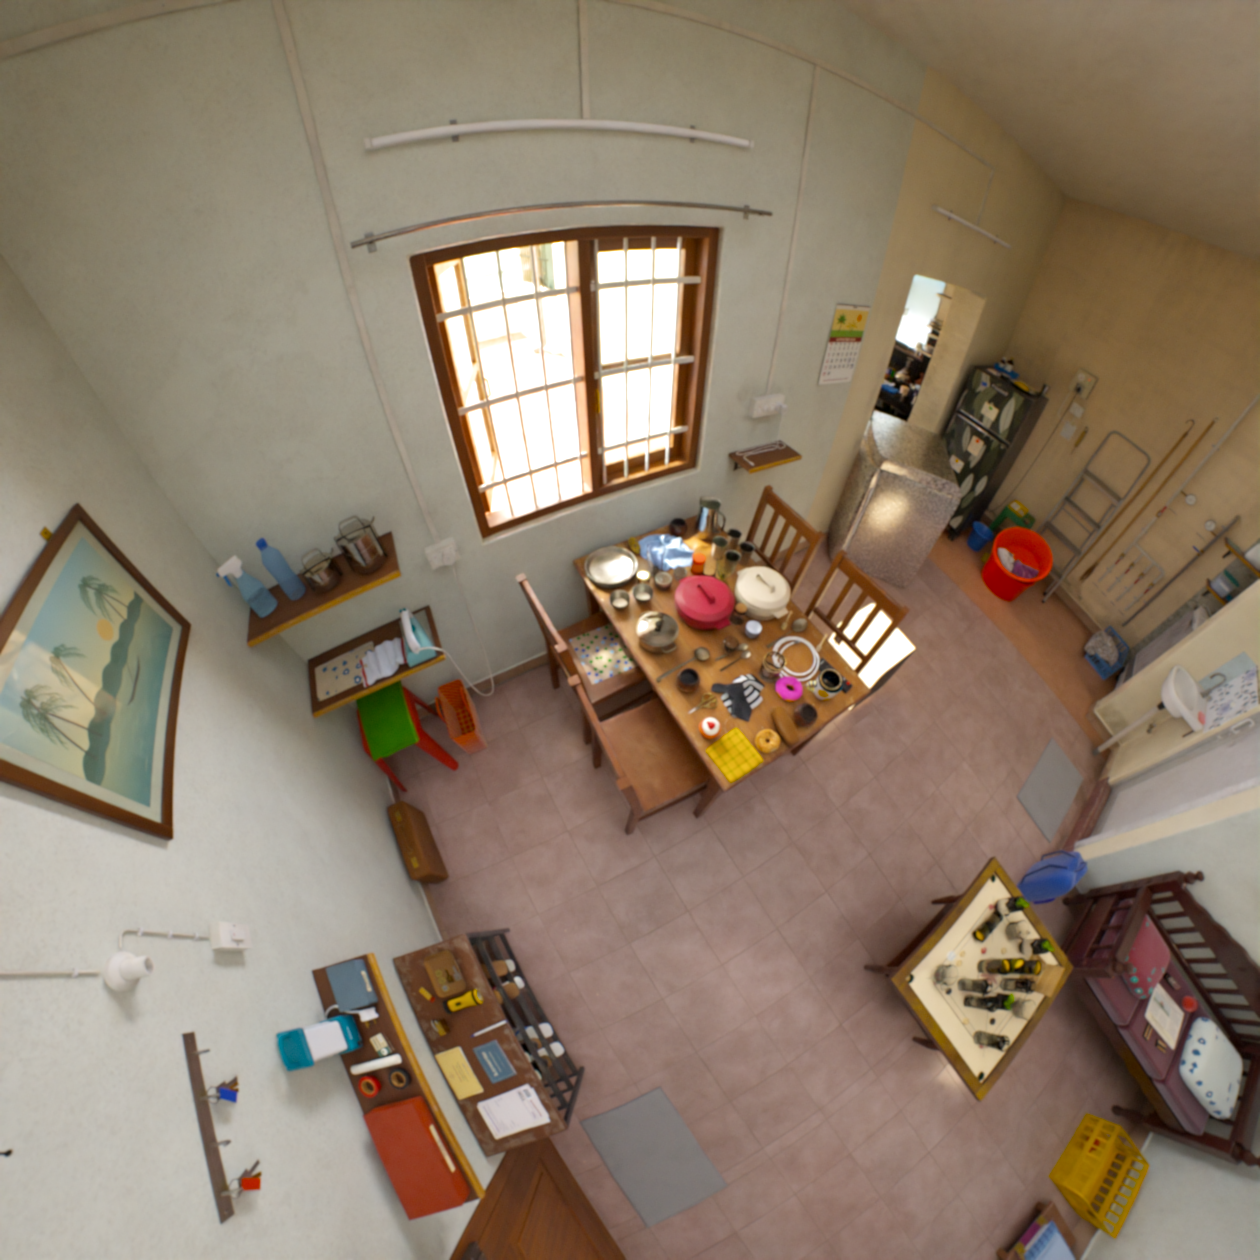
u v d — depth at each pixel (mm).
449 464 1369
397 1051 631
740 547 1933
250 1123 305
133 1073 213
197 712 783
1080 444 2225
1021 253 1644
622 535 2077
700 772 1703
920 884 1707
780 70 668
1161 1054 614
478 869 1839
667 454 1893
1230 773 850
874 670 1992
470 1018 1001
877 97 772
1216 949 659
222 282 590
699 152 860
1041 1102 862
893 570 2792
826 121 836
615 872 1852
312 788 1234
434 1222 406
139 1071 222
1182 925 846
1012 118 792
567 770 2156
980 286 1771
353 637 1668
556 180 813
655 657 1678
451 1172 445
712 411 1753
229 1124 276
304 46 315
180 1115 227
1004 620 2716
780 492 2447
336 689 1514
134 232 387
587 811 2030
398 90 471
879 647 1768
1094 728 2103
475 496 1553
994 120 875
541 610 1605
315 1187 301
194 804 645
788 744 1435
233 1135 268
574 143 740
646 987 1525
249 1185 220
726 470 2084
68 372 444
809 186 1045
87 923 278
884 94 757
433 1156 454
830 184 1054
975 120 873
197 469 862
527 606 2112
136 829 448
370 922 1126
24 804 259
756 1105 1146
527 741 2248
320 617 1503
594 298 1240
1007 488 3052
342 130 487
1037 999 927
